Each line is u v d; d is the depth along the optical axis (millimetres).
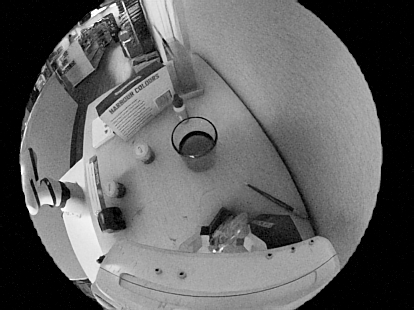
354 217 88
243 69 269
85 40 1750
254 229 169
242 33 191
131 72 1957
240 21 168
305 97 153
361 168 80
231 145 291
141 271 72
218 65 369
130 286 56
